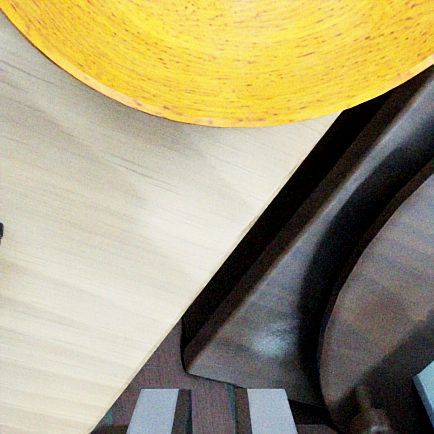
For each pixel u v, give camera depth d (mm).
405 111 380
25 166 223
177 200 241
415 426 489
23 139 217
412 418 481
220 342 480
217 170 235
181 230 250
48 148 220
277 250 443
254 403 89
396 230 364
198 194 240
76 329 275
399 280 389
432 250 377
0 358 280
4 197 230
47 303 264
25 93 207
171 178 234
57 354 283
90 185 232
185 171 233
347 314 401
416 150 397
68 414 309
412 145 394
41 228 240
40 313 267
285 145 232
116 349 286
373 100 416
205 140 227
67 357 285
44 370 288
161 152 227
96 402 306
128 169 230
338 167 415
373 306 400
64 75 205
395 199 363
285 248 436
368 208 420
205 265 262
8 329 270
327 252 439
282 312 469
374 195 414
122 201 238
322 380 445
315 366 512
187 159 230
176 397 92
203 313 514
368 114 416
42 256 249
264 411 86
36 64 202
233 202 245
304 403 548
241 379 510
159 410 87
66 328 274
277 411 86
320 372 440
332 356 425
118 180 232
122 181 232
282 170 239
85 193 233
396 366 440
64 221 240
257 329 477
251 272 462
